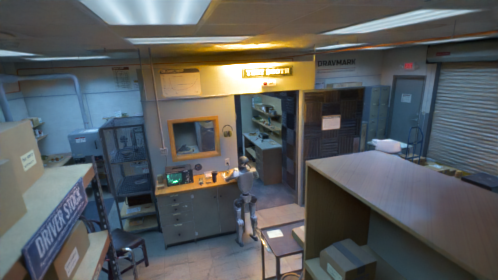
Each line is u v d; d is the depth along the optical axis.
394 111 7.087
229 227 3.857
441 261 1.170
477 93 5.041
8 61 4.675
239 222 3.595
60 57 4.159
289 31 2.367
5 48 2.666
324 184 1.432
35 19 1.393
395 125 7.112
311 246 1.526
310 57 6.589
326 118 4.197
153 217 4.318
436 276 1.203
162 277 3.202
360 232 1.606
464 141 5.366
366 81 7.230
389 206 0.908
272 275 3.150
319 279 1.398
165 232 3.595
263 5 1.327
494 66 4.721
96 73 5.399
